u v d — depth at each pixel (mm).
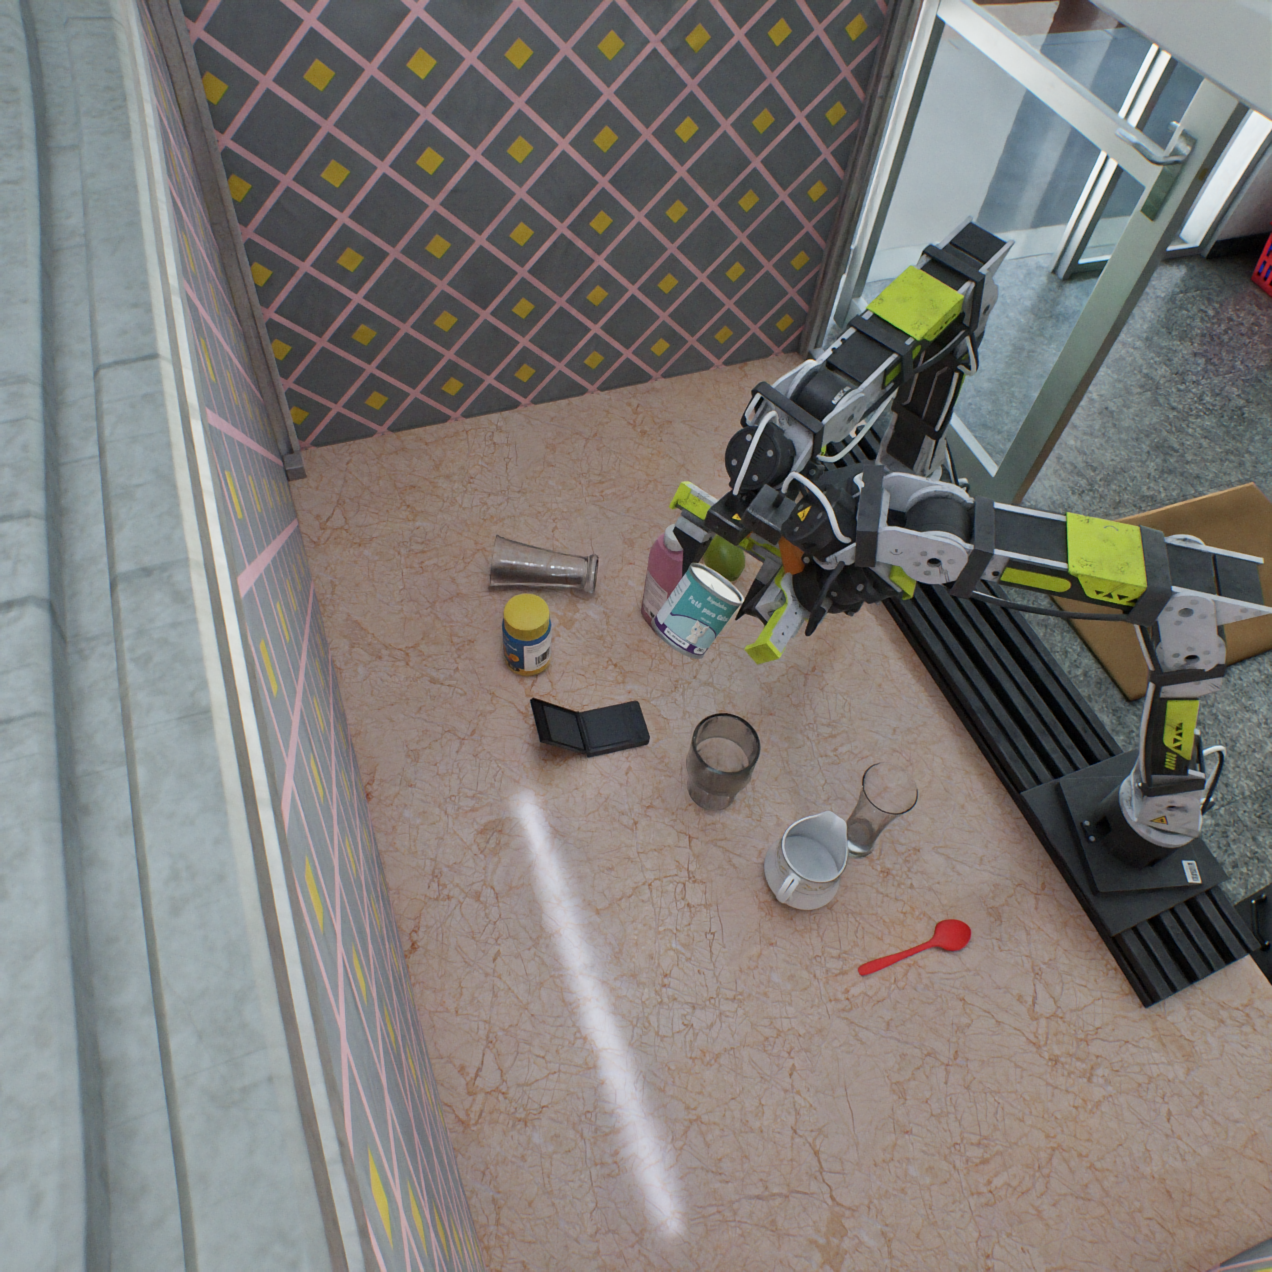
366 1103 368
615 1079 960
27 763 100
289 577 798
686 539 1042
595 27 1102
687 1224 890
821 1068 983
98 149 170
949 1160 940
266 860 105
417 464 1436
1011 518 803
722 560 1309
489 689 1215
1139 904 1068
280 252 1175
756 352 1636
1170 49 235
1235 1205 937
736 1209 901
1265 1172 957
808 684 1261
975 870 1127
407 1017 780
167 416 131
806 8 1178
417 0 1006
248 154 1066
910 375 969
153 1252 81
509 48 1084
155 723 104
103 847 102
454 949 1022
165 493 123
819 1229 896
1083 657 2337
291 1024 93
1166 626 786
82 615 119
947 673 1246
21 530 117
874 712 1244
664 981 1021
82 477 132
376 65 1043
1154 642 833
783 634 892
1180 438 2864
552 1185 900
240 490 557
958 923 1078
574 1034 982
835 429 937
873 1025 1013
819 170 1387
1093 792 1132
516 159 1197
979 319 1050
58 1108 81
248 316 1202
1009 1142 954
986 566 783
